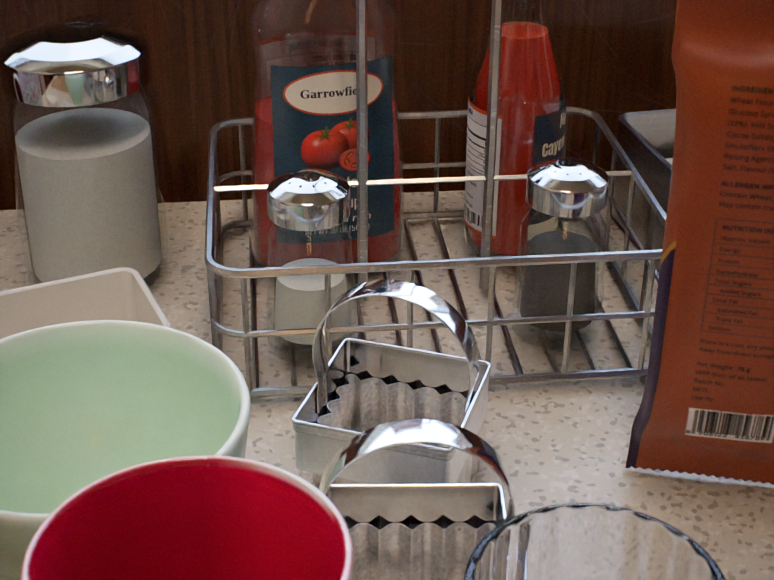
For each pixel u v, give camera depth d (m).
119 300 0.577
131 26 0.720
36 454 0.463
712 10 0.417
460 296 0.629
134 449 0.471
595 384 0.573
